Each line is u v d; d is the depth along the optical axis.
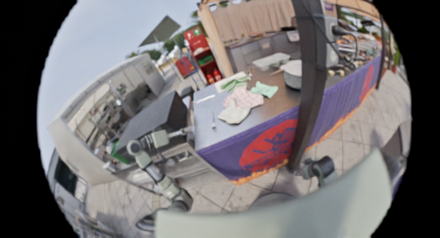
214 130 0.655
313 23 0.203
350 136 0.889
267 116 0.583
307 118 0.506
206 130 0.679
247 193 1.068
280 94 0.660
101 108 4.250
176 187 0.404
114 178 1.801
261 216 0.071
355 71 0.495
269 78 0.825
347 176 0.055
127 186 1.645
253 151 0.717
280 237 0.050
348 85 0.560
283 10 2.200
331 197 0.053
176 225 0.081
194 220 0.083
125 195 1.478
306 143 0.689
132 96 4.233
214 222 0.078
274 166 1.035
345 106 0.740
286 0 1.880
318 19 0.172
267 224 0.064
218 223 0.077
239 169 0.850
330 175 0.235
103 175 1.661
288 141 0.771
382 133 0.494
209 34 1.825
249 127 0.579
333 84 0.531
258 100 0.676
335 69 0.613
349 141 0.865
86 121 2.958
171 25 3.923
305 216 0.055
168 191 0.381
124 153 0.622
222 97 0.865
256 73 0.950
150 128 0.577
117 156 0.642
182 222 0.083
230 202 1.054
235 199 1.062
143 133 0.571
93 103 3.545
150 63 4.854
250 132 0.587
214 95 0.923
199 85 3.548
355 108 0.901
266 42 2.140
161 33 3.751
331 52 0.221
